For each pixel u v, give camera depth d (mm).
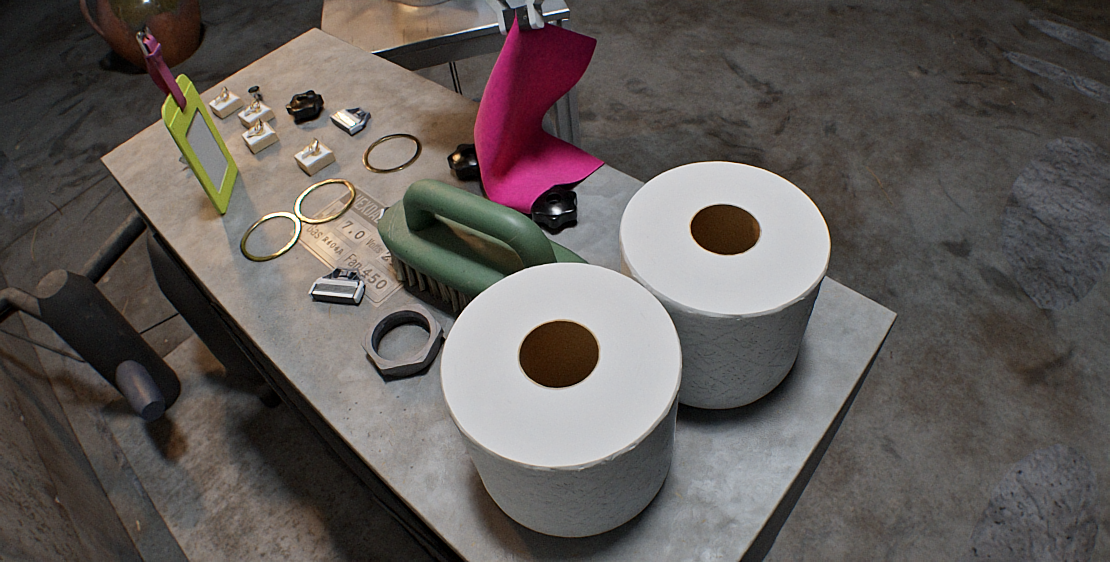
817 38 2030
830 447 1130
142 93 2223
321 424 485
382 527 966
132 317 1484
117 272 1595
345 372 442
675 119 1793
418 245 451
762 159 1655
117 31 2097
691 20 2155
